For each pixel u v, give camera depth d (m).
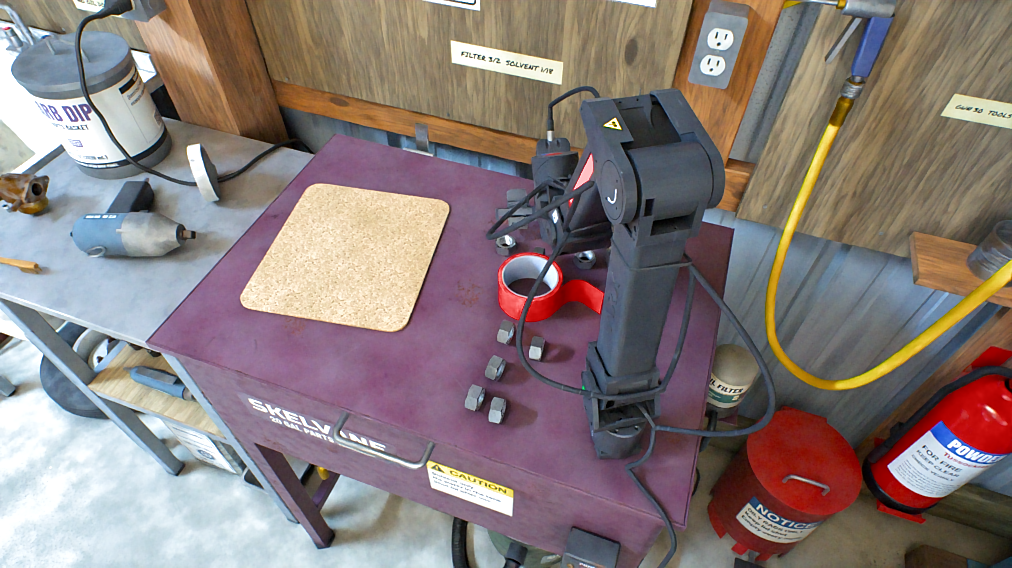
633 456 0.731
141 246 0.935
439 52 1.049
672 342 0.841
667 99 0.512
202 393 1.047
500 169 1.268
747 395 1.571
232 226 1.026
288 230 0.966
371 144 1.119
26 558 1.490
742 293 1.292
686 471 0.720
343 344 0.830
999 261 0.886
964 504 1.506
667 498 0.698
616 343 0.597
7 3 1.267
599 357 0.664
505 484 0.797
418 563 1.496
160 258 0.977
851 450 1.332
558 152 0.808
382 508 1.582
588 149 0.572
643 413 0.680
